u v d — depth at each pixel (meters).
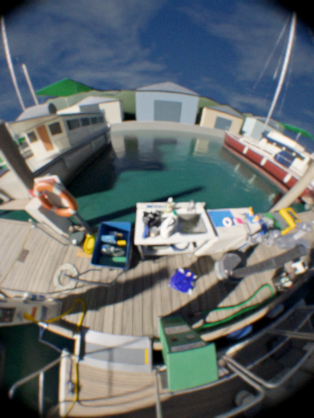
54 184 0.821
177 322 0.819
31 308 0.534
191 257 1.663
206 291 1.237
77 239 1.434
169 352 0.328
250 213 1.309
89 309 1.018
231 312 0.941
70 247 1.696
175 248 1.503
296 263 1.150
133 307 1.113
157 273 1.486
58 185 0.852
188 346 0.375
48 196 1.005
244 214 1.297
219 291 1.207
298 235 0.460
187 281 1.075
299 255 0.393
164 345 0.477
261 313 0.734
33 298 0.625
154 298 1.214
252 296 1.013
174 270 1.480
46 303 0.771
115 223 1.550
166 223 0.883
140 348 0.706
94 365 0.454
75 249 1.682
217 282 1.314
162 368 0.501
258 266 0.786
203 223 1.179
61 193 0.872
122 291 1.269
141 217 1.239
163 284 1.362
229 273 1.207
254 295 1.012
